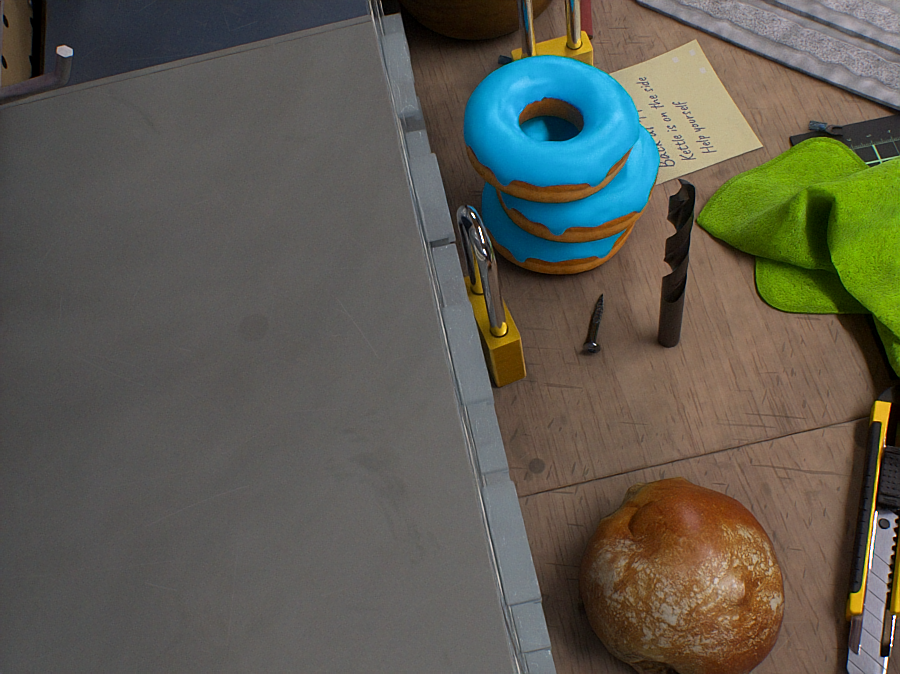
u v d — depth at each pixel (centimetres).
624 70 74.2
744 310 63.8
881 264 62.2
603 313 65.0
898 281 61.1
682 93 72.5
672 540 51.3
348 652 28.8
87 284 36.1
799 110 70.7
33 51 49.9
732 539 51.4
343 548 30.3
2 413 34.0
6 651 30.1
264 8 47.4
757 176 67.7
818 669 53.3
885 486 55.9
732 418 60.5
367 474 31.3
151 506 31.7
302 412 32.6
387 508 30.7
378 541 30.2
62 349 34.9
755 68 72.9
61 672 29.5
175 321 34.9
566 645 55.5
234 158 38.0
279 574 30.1
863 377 60.7
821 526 56.8
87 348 34.8
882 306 60.3
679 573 50.3
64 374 34.4
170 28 47.6
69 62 35.3
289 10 47.2
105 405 33.6
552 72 61.1
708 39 74.7
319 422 32.4
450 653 28.4
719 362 62.4
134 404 33.5
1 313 36.0
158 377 33.9
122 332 34.9
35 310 35.8
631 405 61.7
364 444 31.8
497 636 28.5
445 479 30.9
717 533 51.4
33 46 50.1
